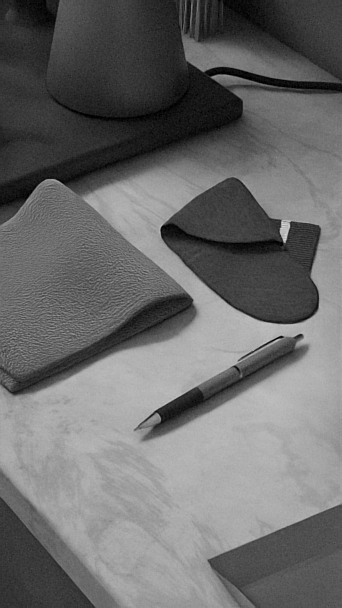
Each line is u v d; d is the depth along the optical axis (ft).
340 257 3.656
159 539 2.945
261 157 3.990
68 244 3.515
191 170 3.939
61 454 3.122
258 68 4.348
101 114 3.977
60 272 3.469
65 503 3.016
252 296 3.520
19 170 3.797
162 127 3.966
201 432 3.178
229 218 3.692
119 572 2.879
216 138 4.059
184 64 4.061
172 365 3.342
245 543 2.940
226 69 4.247
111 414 3.217
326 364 3.351
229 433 3.177
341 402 3.256
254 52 4.419
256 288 3.543
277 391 3.280
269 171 3.940
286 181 3.905
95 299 3.435
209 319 3.467
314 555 2.896
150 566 2.891
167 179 3.906
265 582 2.859
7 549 3.367
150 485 3.057
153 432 3.176
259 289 3.540
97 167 3.898
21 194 3.799
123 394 3.266
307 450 3.140
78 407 3.233
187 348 3.387
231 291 3.533
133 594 2.838
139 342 3.401
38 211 3.632
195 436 3.168
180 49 4.026
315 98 4.224
